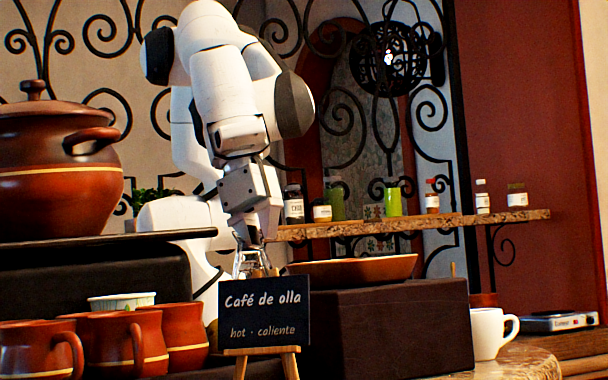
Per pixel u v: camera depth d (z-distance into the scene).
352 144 7.738
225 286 1.223
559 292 5.607
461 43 6.107
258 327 1.201
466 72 6.085
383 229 5.014
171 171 7.716
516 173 5.812
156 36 2.217
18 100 7.250
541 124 5.650
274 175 1.791
